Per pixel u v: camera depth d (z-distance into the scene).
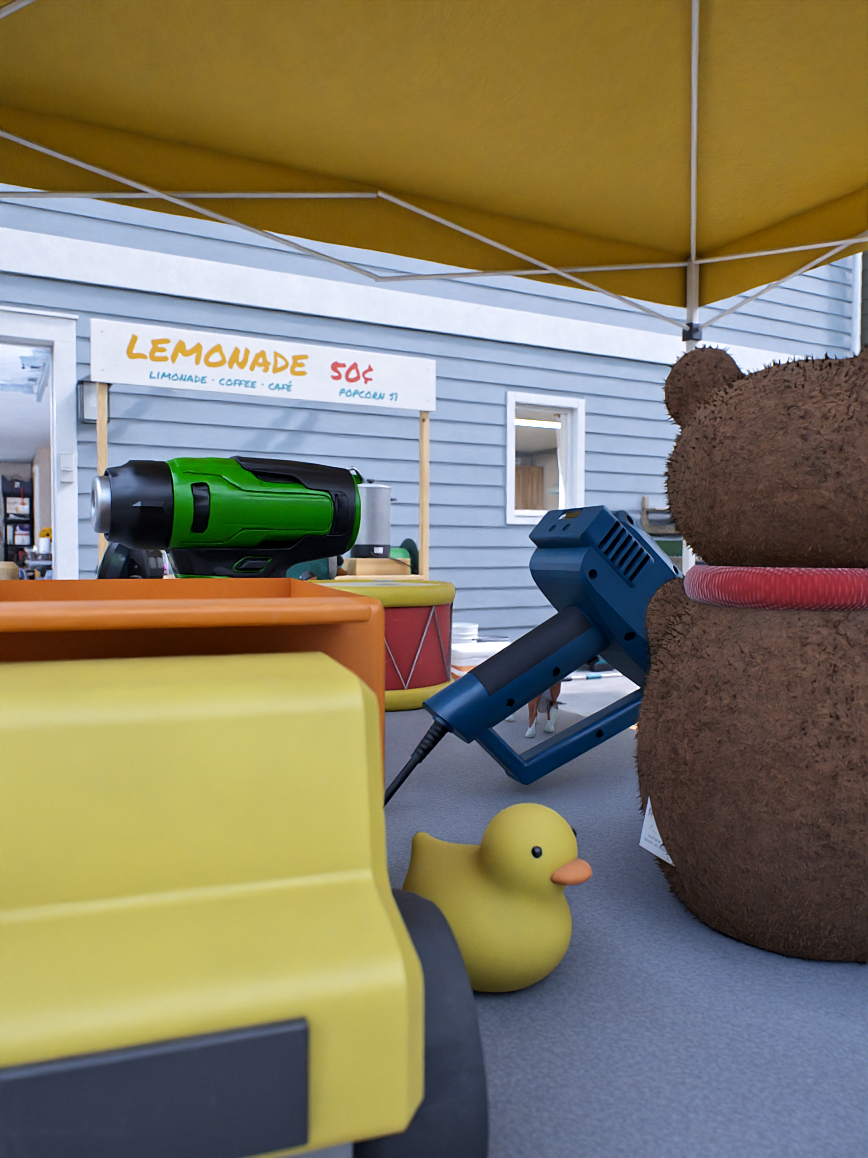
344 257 5.735
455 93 2.392
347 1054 0.164
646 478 7.062
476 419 6.264
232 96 2.332
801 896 0.353
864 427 0.351
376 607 0.287
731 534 0.387
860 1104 0.274
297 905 0.184
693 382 0.440
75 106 2.320
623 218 3.136
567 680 5.773
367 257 5.815
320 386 3.982
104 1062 0.148
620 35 2.295
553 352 6.578
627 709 0.644
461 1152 0.196
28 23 2.063
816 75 2.343
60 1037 0.149
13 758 0.178
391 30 2.161
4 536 14.127
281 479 0.631
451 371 6.153
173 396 5.236
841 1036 0.312
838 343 8.129
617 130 2.656
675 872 0.403
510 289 6.364
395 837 0.525
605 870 0.472
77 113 2.345
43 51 2.138
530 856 0.326
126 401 5.114
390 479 5.950
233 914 0.179
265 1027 0.157
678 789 0.385
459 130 2.546
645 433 7.033
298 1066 0.158
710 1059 0.298
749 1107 0.272
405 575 4.294
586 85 2.440
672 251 3.405
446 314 6.096
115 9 2.047
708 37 2.364
